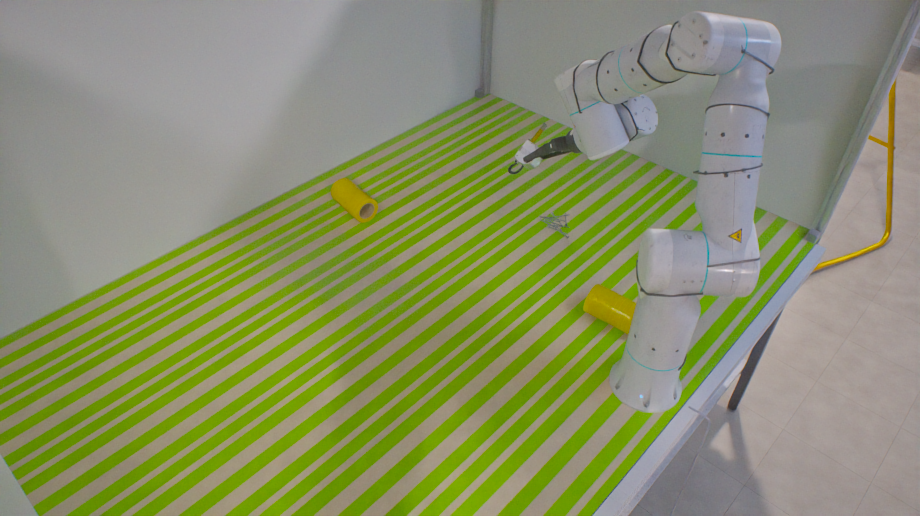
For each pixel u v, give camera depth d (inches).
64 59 55.76
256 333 63.27
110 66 58.83
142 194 66.89
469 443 54.13
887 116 161.18
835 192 70.65
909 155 147.64
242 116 71.45
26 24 52.49
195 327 63.84
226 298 66.88
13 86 53.82
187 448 53.67
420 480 51.59
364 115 84.89
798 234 74.93
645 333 52.22
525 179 83.14
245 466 52.46
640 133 59.90
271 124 74.77
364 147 87.57
